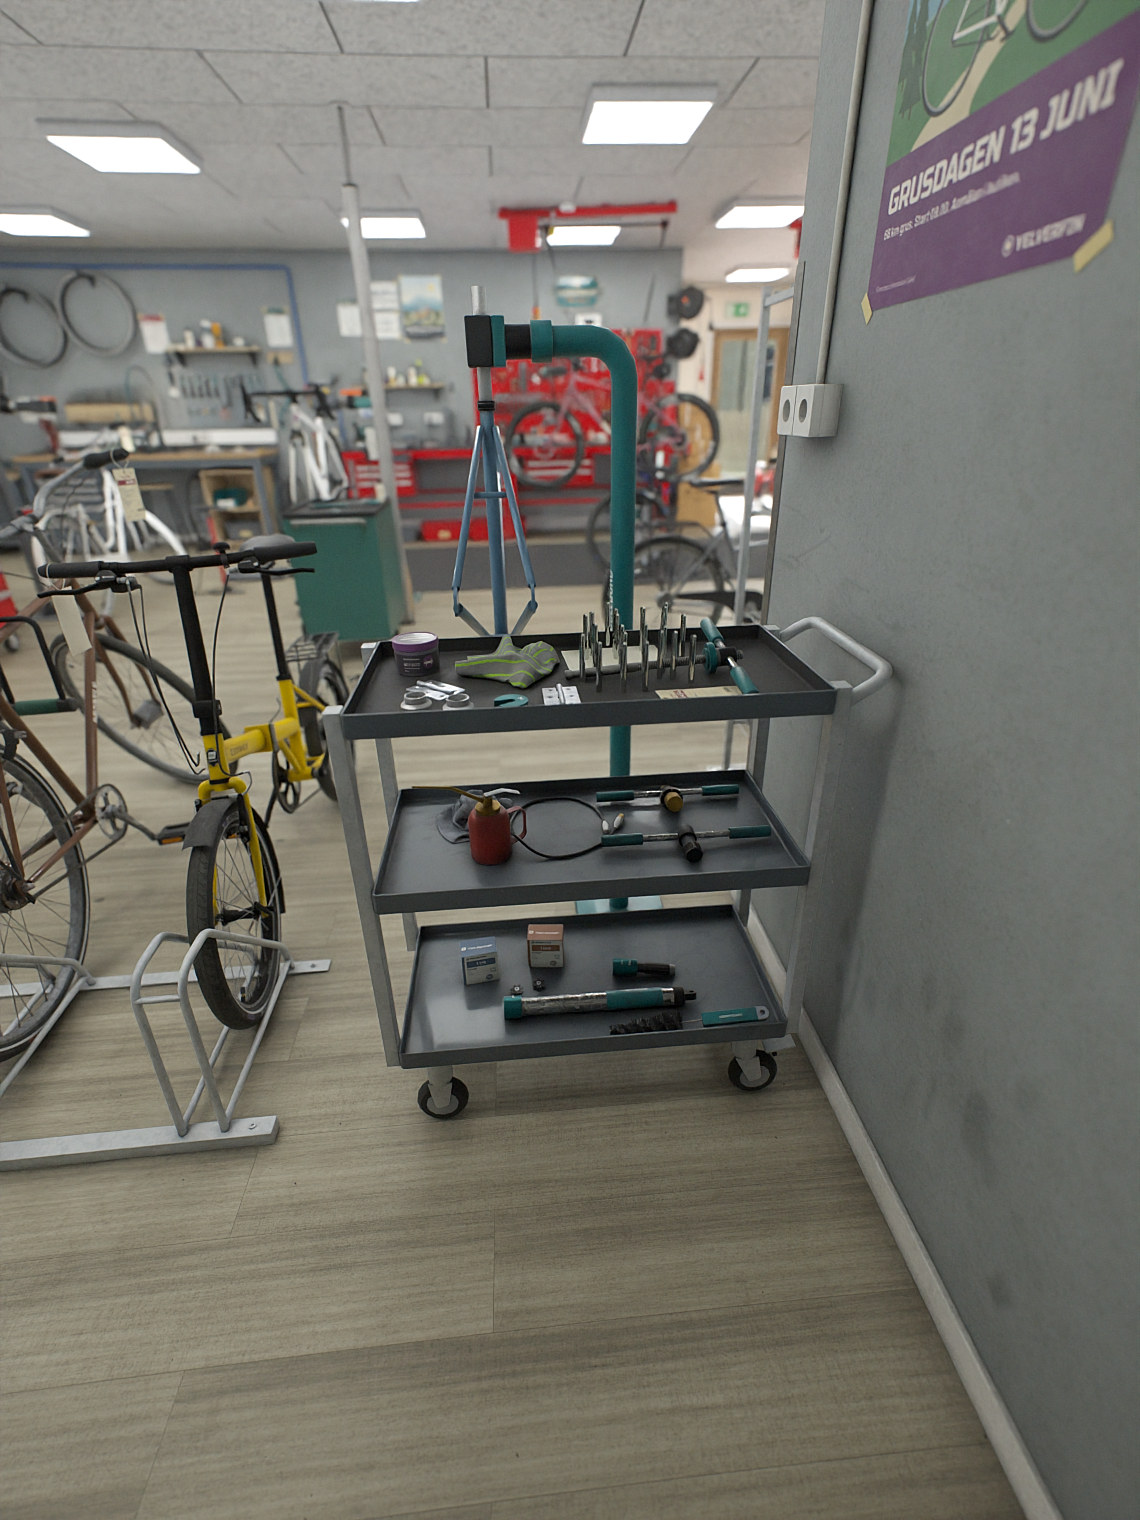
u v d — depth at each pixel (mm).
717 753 2899
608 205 5481
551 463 7146
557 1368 1068
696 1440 994
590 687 1167
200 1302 1158
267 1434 1010
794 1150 1364
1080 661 760
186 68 3232
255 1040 1568
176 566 1556
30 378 7115
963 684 958
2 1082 1490
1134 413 683
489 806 1242
